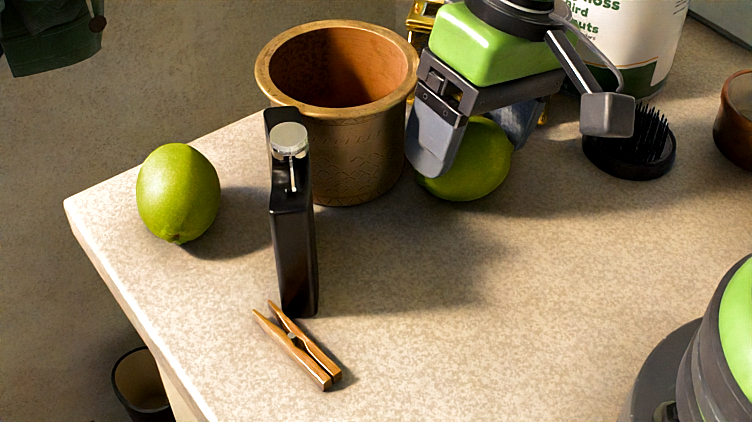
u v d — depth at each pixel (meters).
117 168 1.081
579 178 0.623
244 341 0.512
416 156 0.556
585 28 0.643
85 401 1.315
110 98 1.009
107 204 0.594
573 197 0.608
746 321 0.350
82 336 1.223
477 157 0.559
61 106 0.969
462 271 0.556
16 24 0.790
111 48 0.967
